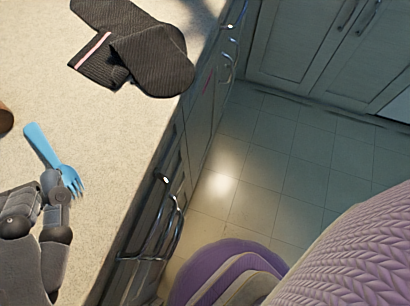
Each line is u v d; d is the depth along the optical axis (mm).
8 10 482
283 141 1397
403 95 1181
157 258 688
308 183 1299
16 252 154
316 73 1239
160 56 423
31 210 175
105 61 426
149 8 488
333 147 1386
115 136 372
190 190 1058
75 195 334
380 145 1396
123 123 381
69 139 369
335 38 1044
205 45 457
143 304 814
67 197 193
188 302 869
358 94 1273
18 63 427
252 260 725
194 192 1271
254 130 1423
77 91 404
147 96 402
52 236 176
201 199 1257
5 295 144
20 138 368
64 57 434
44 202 191
